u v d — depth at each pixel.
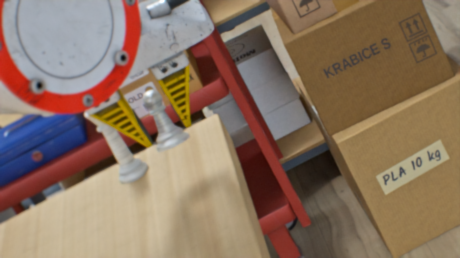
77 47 0.474
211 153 0.860
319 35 2.144
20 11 0.454
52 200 0.918
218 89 2.086
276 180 2.398
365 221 2.498
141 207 0.830
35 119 2.235
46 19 0.463
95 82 0.480
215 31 2.408
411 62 2.194
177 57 0.747
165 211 0.806
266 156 2.161
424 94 2.211
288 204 2.208
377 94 2.209
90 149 2.079
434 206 2.291
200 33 0.735
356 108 2.214
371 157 2.219
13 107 0.474
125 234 0.802
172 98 0.779
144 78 2.138
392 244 2.300
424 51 2.188
